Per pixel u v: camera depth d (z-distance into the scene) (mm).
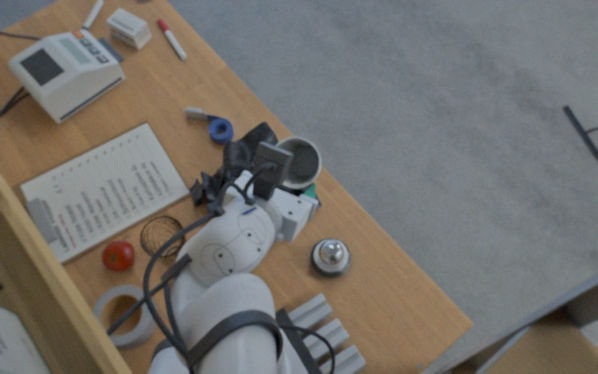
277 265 1101
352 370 973
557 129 2209
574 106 2255
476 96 2287
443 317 1051
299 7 2518
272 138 1215
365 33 2445
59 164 1208
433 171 2139
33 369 421
